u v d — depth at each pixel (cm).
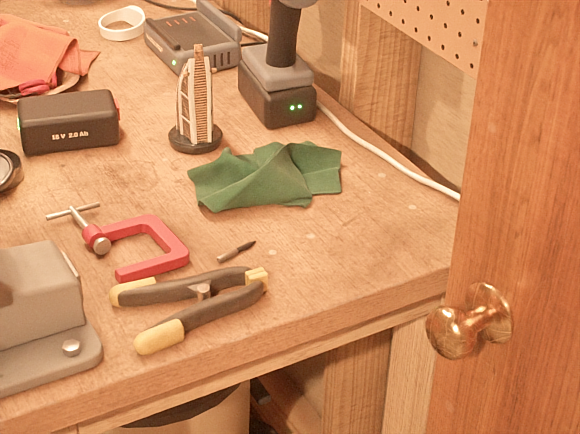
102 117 122.9
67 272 93.4
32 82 130.2
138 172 121.1
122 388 92.6
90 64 145.0
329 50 158.4
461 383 102.3
